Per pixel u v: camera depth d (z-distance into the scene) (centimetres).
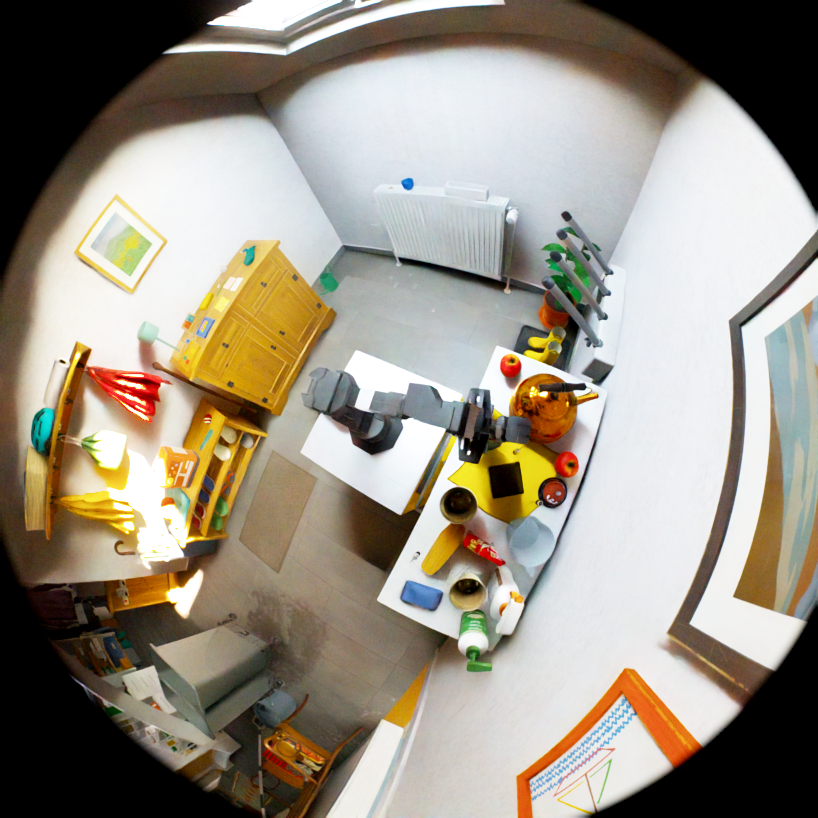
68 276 43.4
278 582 154.2
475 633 47.7
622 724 10.4
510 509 67.8
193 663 77.1
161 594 144.6
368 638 134.9
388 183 133.5
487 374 78.8
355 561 150.5
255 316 136.1
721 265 24.4
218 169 88.8
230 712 71.4
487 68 48.7
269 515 167.5
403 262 203.2
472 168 104.6
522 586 61.5
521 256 151.0
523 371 77.0
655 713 8.1
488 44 37.1
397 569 68.8
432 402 45.1
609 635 25.4
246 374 146.8
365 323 192.9
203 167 80.2
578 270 108.6
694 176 27.9
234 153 90.0
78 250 42.3
